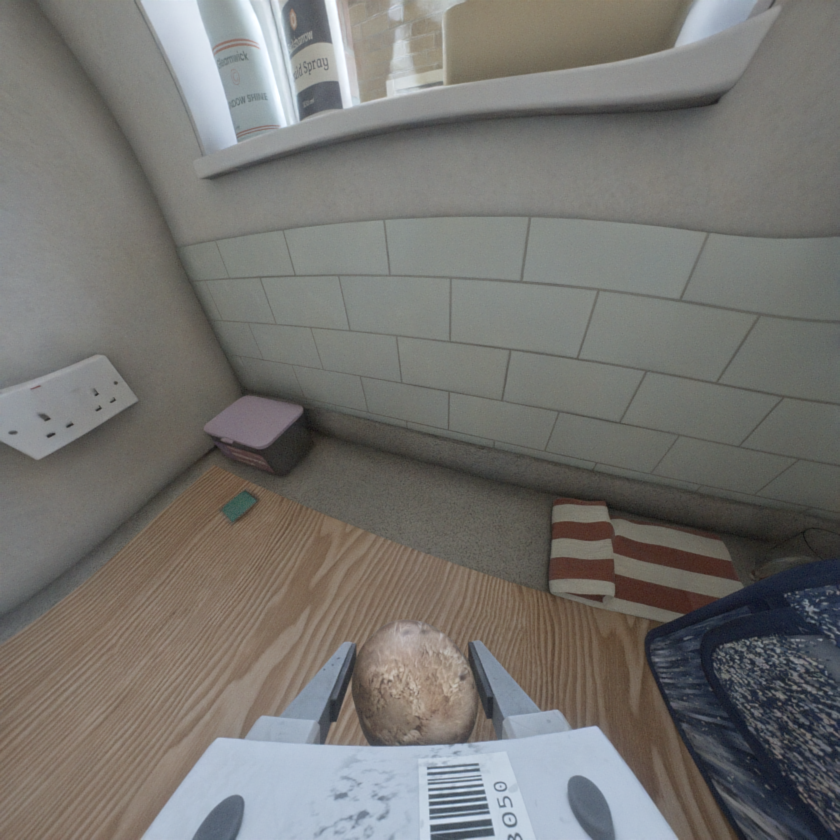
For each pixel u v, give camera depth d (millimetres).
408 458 497
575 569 296
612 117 161
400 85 1567
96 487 349
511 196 220
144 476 417
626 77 137
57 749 200
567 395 314
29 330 263
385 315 337
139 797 179
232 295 411
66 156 264
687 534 330
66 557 321
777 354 200
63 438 289
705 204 170
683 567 303
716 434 268
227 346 506
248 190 295
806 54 126
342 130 212
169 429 450
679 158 161
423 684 75
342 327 373
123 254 330
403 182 241
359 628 285
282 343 440
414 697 72
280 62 297
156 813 174
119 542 360
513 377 326
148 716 211
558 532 349
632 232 197
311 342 413
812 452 234
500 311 283
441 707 71
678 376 251
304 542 370
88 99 270
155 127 278
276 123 271
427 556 351
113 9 223
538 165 198
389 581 327
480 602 303
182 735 202
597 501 367
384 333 354
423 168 228
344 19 366
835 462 231
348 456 506
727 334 210
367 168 243
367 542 369
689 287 203
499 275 260
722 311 202
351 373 424
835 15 121
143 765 190
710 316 208
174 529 381
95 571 322
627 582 298
